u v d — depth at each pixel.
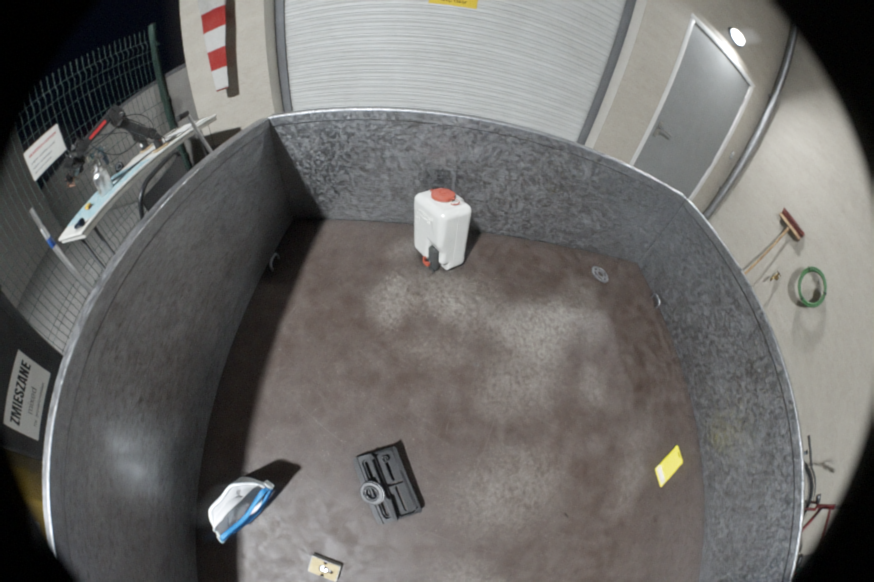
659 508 0.318
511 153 0.548
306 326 0.518
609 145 1.433
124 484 0.109
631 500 0.343
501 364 0.521
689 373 0.519
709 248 0.469
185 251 0.303
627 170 0.524
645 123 1.194
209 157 0.310
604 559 0.267
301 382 0.448
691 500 0.308
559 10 0.776
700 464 0.367
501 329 0.571
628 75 0.944
